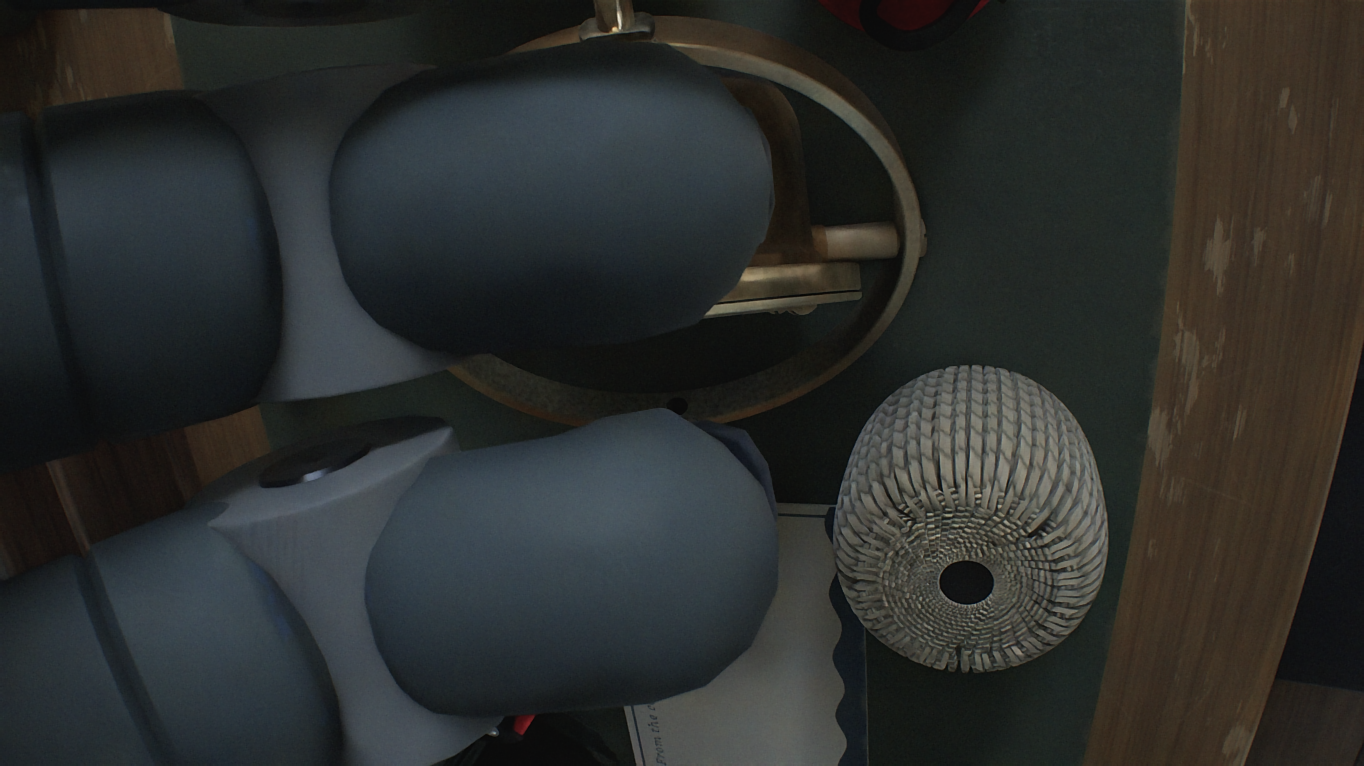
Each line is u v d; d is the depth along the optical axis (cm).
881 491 22.3
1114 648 29.7
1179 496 26.8
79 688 5.4
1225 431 25.4
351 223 6.4
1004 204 24.9
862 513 22.6
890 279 24.4
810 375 27.3
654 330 7.0
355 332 6.8
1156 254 24.0
